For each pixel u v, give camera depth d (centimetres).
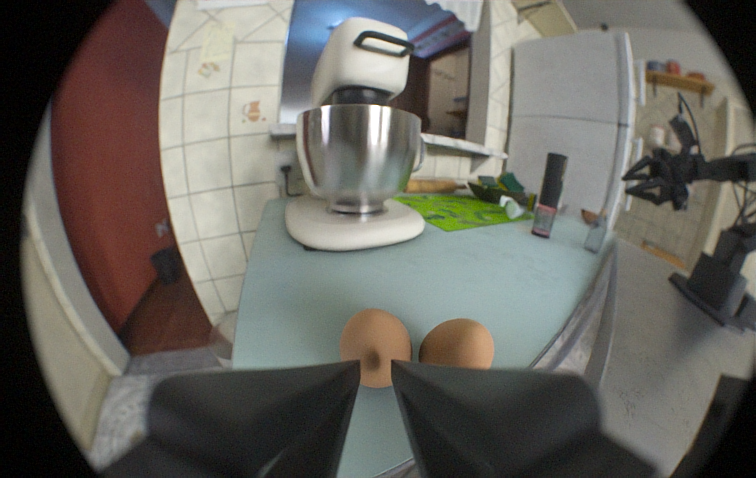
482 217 50.9
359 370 8.0
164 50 63.8
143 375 44.0
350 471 6.2
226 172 49.8
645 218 102.6
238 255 61.3
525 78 80.3
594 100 54.7
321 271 23.0
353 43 18.4
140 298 80.5
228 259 59.6
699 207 53.5
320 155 23.4
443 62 237.8
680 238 73.4
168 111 30.8
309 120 21.8
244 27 31.1
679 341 7.6
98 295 39.6
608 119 52.5
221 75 35.8
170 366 56.9
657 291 16.0
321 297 18.8
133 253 79.7
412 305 18.8
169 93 28.3
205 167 45.2
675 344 7.6
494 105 91.6
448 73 249.8
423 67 175.5
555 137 78.4
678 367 5.6
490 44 74.3
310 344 13.6
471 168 99.2
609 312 16.6
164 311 86.3
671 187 14.8
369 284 21.5
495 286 22.2
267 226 35.7
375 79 22.2
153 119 88.3
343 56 19.4
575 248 36.0
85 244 32.8
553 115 75.3
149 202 102.5
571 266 27.8
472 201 71.6
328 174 24.7
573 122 67.7
